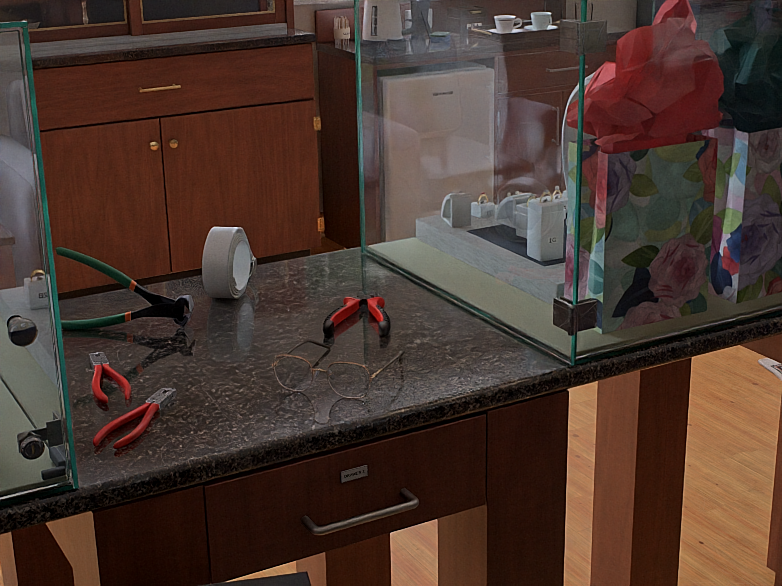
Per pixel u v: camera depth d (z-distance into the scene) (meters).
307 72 4.649
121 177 4.420
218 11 4.859
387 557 2.142
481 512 1.595
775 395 3.738
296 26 5.046
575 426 3.566
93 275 4.471
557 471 1.621
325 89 5.090
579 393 3.778
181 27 4.547
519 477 1.592
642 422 2.343
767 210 1.727
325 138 5.169
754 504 3.130
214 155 4.564
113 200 4.429
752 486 3.217
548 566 1.660
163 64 4.380
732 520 3.059
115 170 4.403
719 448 3.421
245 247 1.869
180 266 4.621
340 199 5.146
